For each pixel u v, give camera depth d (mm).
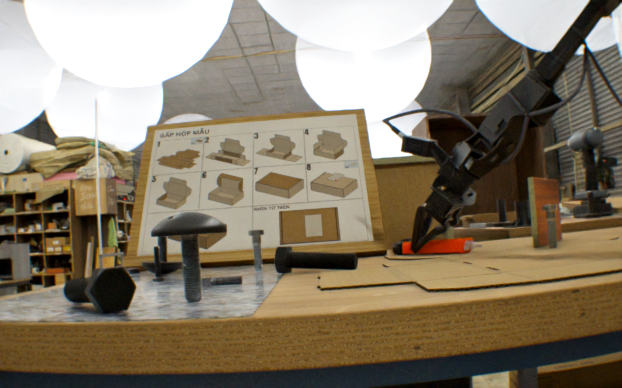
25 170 8799
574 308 329
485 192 3797
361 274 551
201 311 369
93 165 8044
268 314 344
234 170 1003
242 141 1043
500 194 3794
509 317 330
